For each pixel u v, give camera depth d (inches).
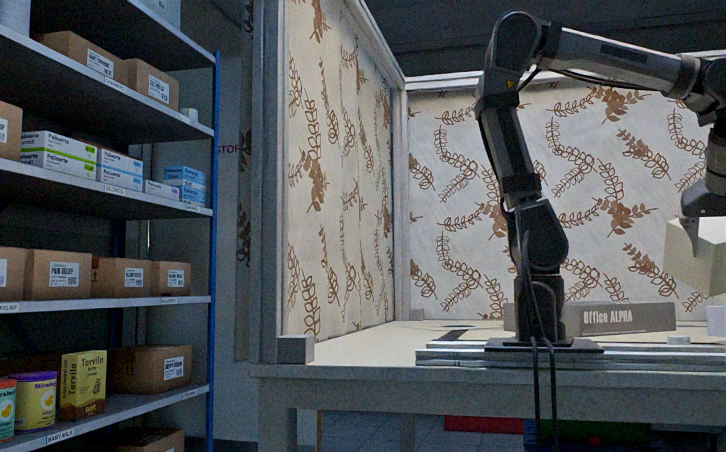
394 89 71.94
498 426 146.92
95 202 86.96
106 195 80.52
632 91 68.11
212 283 104.10
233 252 114.85
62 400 74.52
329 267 47.94
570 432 70.45
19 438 65.78
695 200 33.47
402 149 71.54
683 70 30.88
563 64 32.22
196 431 113.33
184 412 114.40
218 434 112.04
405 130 71.69
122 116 93.36
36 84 78.48
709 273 36.02
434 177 72.54
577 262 67.63
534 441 70.53
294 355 31.12
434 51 179.67
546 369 28.41
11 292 65.87
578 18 159.48
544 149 69.81
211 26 148.47
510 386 28.82
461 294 70.50
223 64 119.50
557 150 69.40
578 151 68.70
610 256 66.92
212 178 107.34
